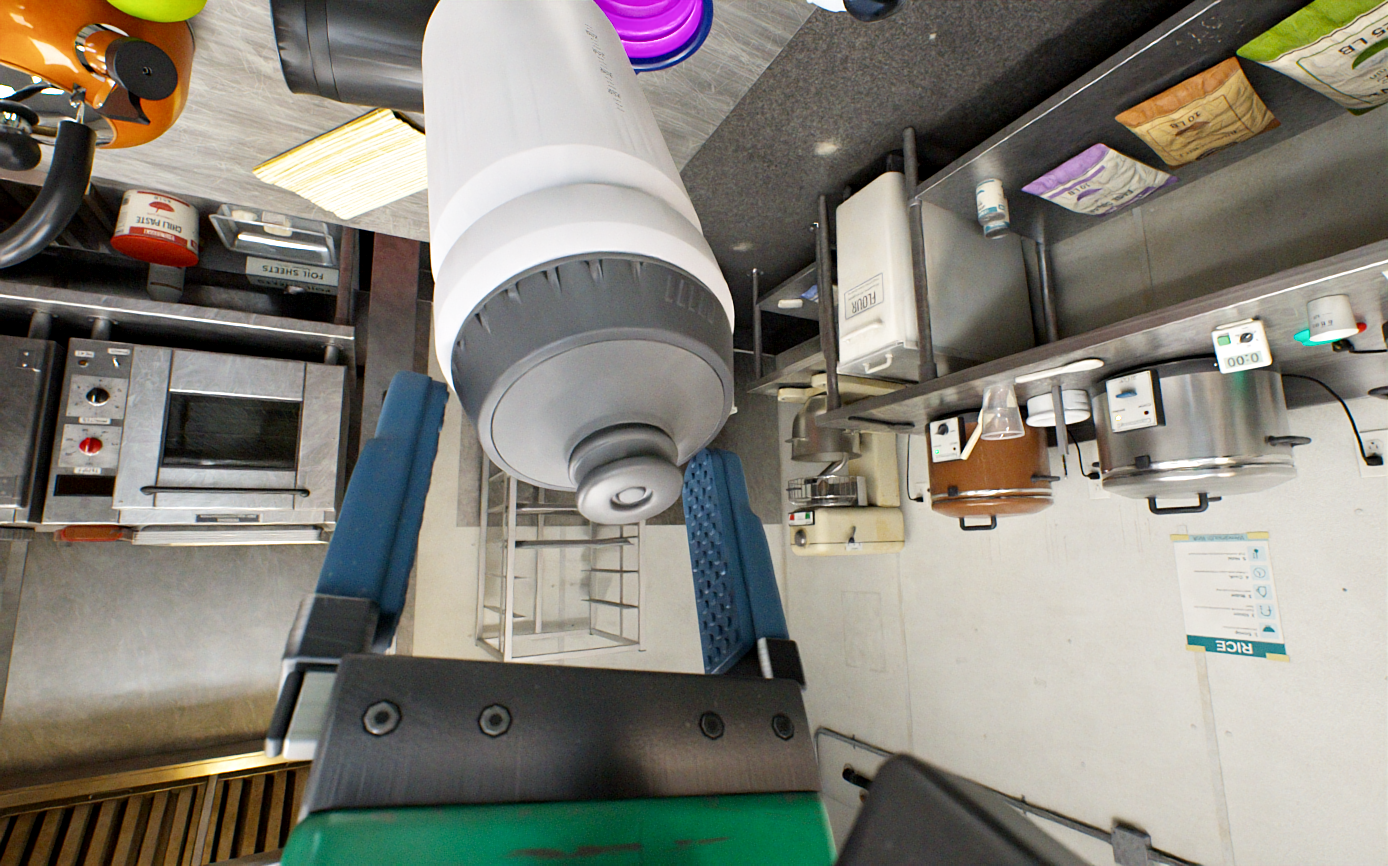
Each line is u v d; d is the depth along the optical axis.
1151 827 1.963
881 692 2.996
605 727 0.097
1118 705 2.069
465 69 0.175
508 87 0.163
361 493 0.110
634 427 0.132
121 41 0.450
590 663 3.079
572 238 0.130
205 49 0.578
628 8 0.543
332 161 0.734
